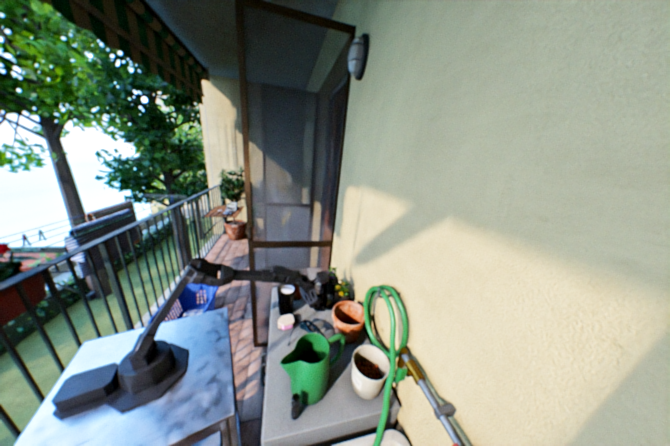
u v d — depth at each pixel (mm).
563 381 277
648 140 214
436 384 502
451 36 466
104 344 738
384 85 771
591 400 252
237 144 3492
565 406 275
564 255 277
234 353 1648
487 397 378
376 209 828
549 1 295
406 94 633
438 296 498
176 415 563
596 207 249
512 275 339
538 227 305
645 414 215
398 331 666
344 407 605
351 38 1098
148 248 15079
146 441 509
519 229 330
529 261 316
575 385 266
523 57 326
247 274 685
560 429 279
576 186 266
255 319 1599
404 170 641
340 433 595
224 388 638
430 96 531
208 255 3119
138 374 583
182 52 2166
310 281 831
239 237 3734
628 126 227
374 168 849
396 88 689
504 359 350
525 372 320
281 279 753
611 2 239
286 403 601
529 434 314
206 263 645
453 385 453
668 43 203
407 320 591
